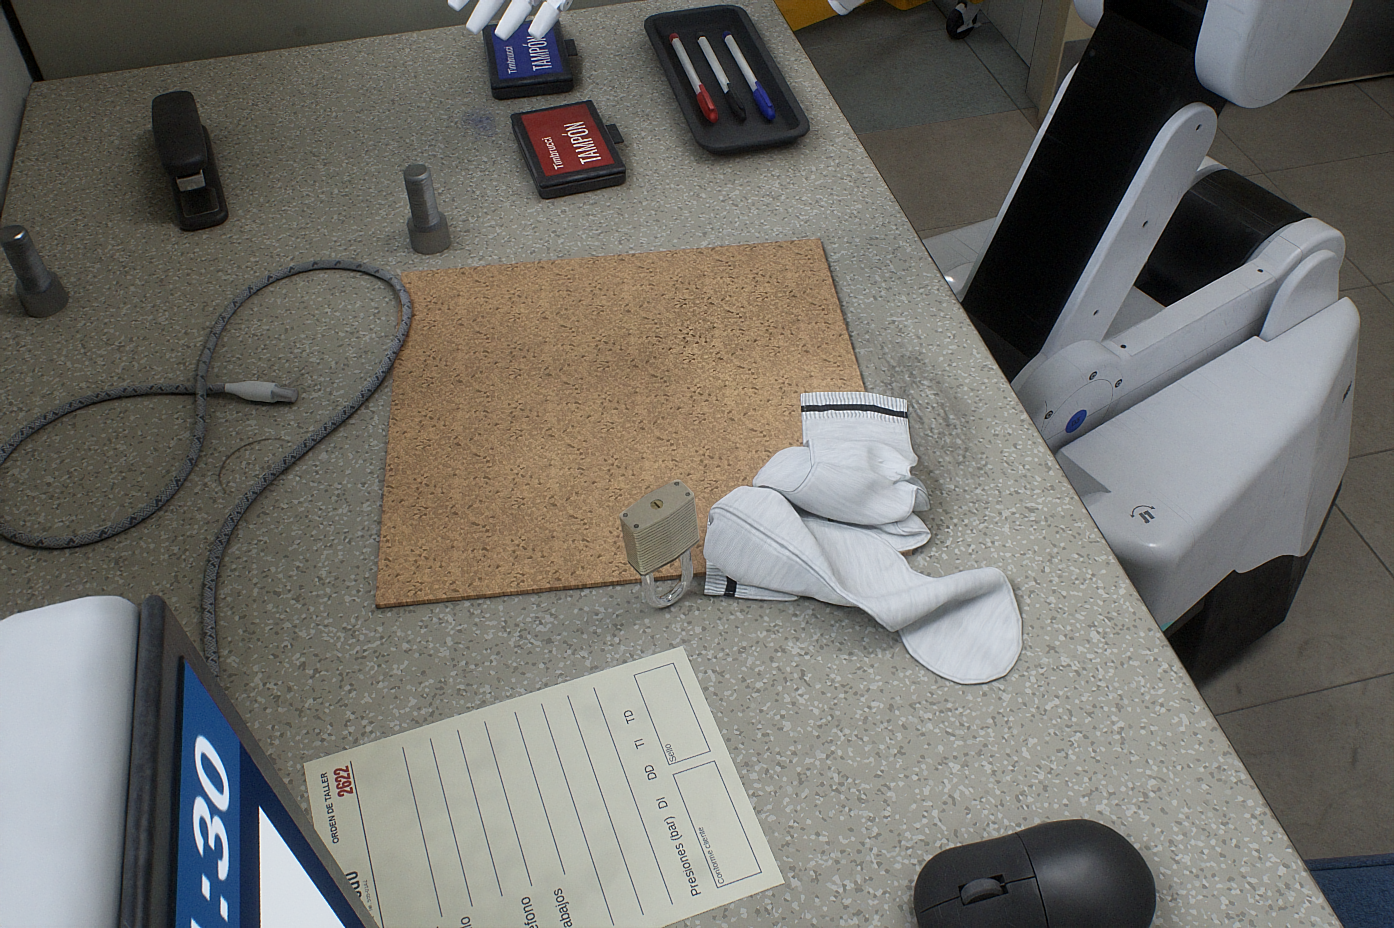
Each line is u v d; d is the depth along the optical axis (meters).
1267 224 1.433
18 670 0.234
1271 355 1.409
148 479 0.811
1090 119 1.212
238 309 0.927
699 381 0.859
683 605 0.735
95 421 0.849
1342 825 1.429
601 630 0.724
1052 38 2.362
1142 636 0.715
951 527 0.772
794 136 1.042
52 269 0.964
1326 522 1.656
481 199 1.017
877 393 0.855
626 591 0.743
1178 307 1.366
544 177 1.008
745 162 1.047
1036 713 0.682
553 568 0.750
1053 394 1.267
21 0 1.143
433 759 0.668
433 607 0.737
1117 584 0.740
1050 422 1.294
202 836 0.236
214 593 0.747
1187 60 1.134
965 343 0.888
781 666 0.705
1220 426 1.335
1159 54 1.153
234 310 0.922
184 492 0.803
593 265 0.949
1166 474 1.289
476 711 0.688
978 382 0.860
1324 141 2.374
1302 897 0.609
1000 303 1.311
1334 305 1.466
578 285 0.933
